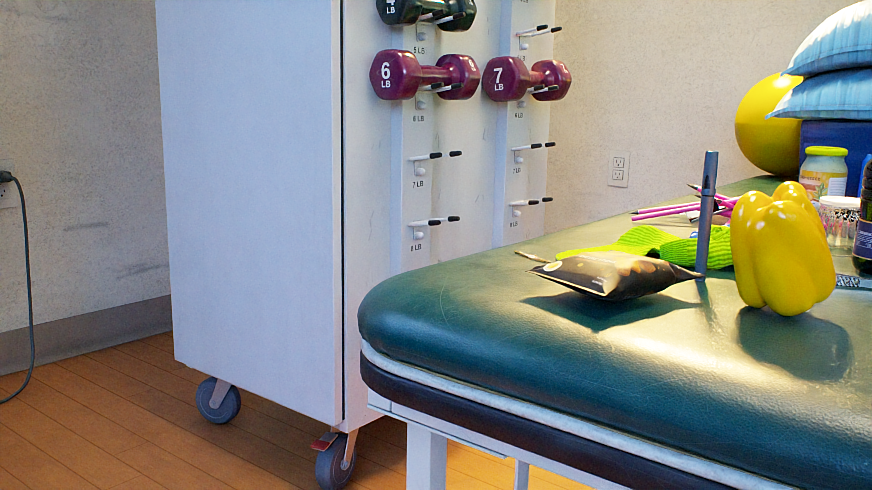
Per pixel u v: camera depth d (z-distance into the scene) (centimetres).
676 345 58.0
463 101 136.0
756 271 65.0
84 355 192.7
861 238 82.4
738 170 214.1
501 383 61.5
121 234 198.7
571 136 245.3
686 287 74.9
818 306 69.4
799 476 47.7
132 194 199.5
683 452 53.4
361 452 145.2
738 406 50.7
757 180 167.3
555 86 143.2
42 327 185.5
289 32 114.3
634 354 57.1
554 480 136.4
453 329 65.3
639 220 113.1
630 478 55.5
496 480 135.9
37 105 177.3
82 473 135.2
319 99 112.5
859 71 121.3
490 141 144.6
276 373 129.2
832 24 120.6
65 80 181.5
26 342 182.9
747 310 67.5
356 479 135.2
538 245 93.8
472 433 69.1
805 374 52.8
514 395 61.7
